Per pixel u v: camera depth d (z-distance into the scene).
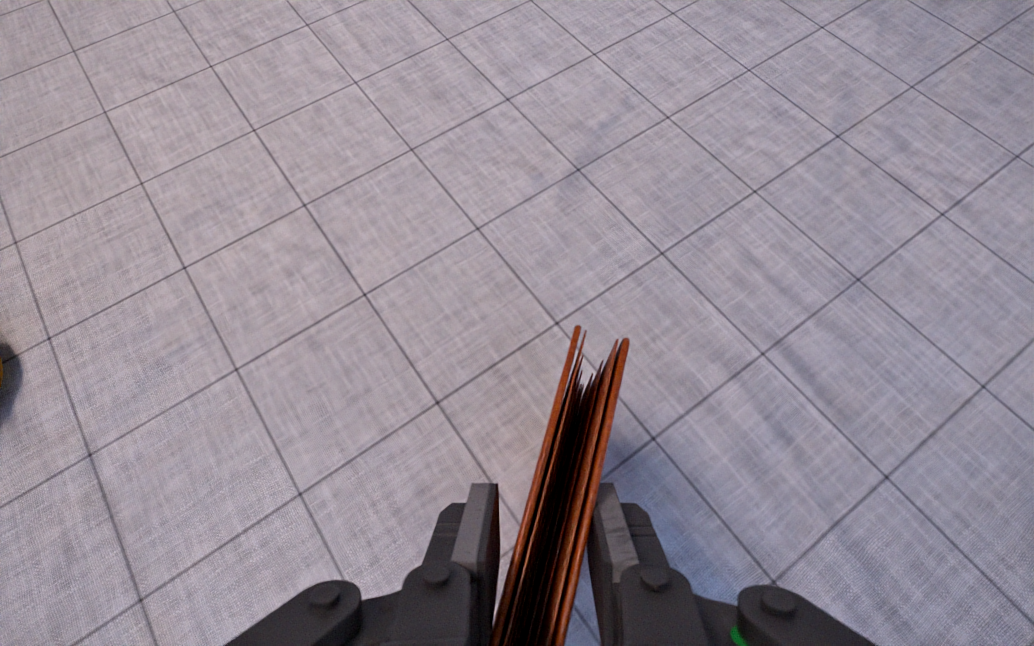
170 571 0.198
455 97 0.305
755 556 0.197
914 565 0.195
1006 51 0.315
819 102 0.299
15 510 0.208
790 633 0.079
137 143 0.293
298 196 0.275
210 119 0.301
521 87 0.308
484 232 0.263
